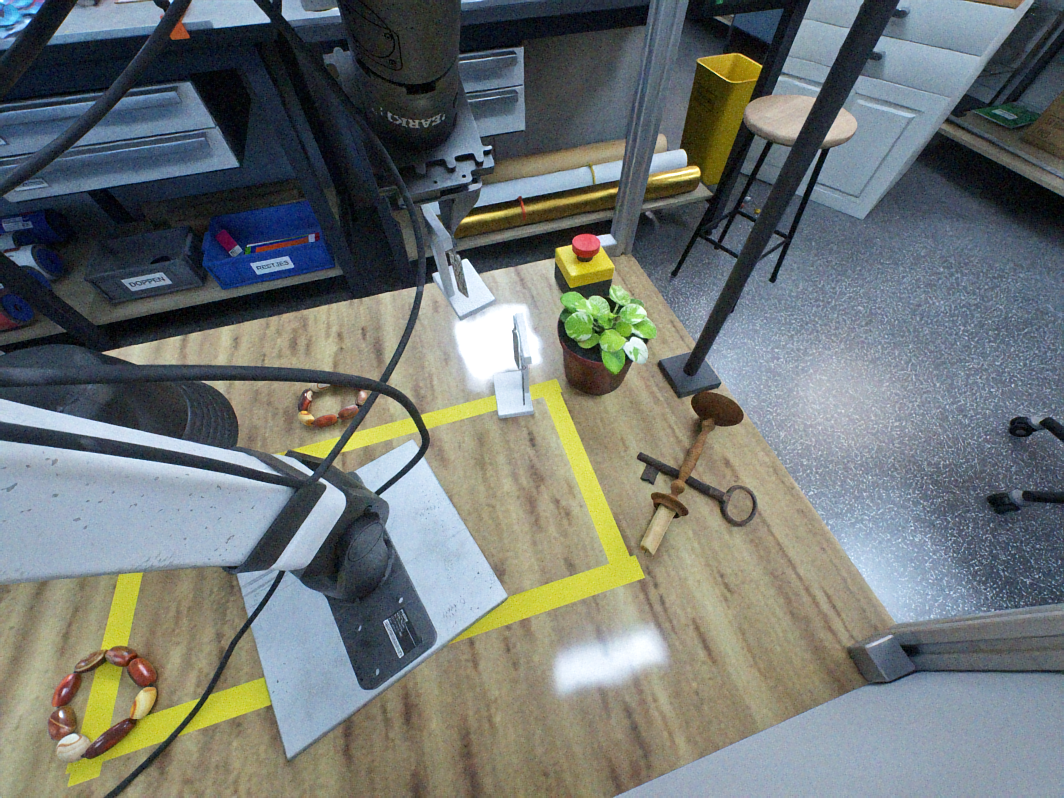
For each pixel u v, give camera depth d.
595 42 1.834
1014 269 1.787
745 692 0.348
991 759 0.187
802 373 1.477
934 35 1.509
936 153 2.357
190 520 0.185
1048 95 2.222
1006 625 0.264
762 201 2.095
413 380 0.535
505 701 0.346
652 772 0.320
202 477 0.183
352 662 0.343
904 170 2.059
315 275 1.522
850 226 1.971
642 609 0.384
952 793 0.175
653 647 0.367
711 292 1.719
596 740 0.331
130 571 0.172
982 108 2.241
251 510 0.213
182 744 0.331
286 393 0.525
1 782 0.319
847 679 0.352
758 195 2.126
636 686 0.351
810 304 1.675
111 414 0.385
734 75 1.993
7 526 0.129
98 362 0.398
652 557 0.410
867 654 0.343
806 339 1.568
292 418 0.504
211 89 1.091
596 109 2.065
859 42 0.245
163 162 1.077
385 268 1.820
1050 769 0.167
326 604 0.377
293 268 1.492
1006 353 1.523
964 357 1.514
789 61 1.835
